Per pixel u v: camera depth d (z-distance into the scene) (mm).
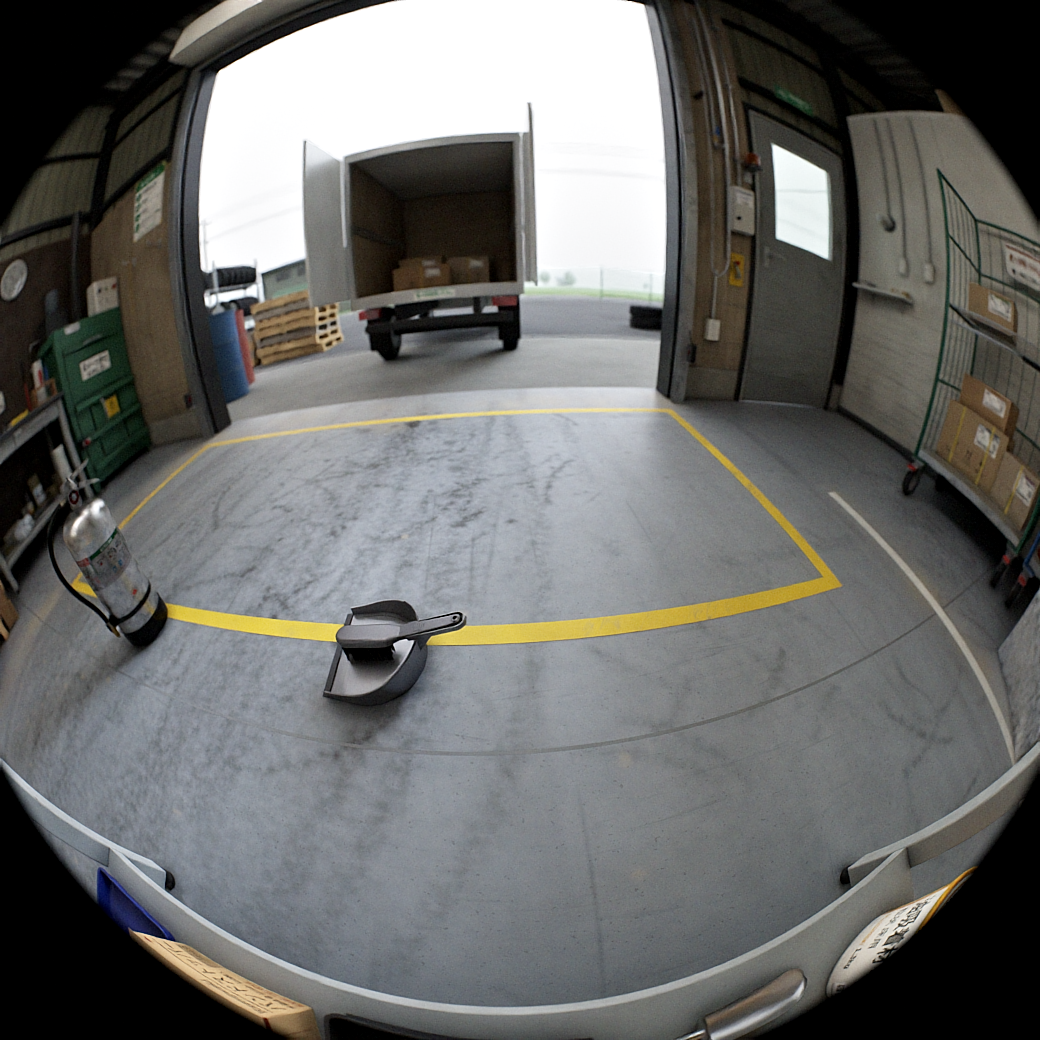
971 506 914
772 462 1368
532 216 1803
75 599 613
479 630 743
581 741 530
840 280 1585
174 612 698
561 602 806
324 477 1332
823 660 578
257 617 734
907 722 365
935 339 1023
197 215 1230
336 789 430
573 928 249
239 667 605
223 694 538
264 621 726
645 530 1015
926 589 648
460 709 588
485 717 575
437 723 561
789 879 225
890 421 1579
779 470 1308
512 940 235
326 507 1150
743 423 1754
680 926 220
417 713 576
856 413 1909
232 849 266
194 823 273
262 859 275
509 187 3437
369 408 2034
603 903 282
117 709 389
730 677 599
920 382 1244
